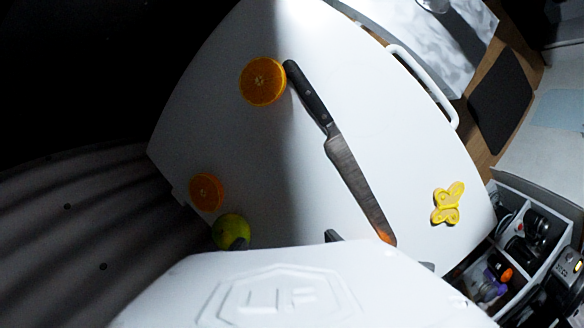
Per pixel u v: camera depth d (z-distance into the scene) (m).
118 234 0.248
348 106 0.255
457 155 0.243
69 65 0.107
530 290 0.313
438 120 0.235
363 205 0.282
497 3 0.477
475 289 0.746
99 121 0.252
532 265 0.408
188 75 0.274
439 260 0.298
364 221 0.299
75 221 0.176
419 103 0.235
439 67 0.338
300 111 0.267
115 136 0.328
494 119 0.823
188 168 0.324
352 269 0.054
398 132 0.253
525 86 0.649
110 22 0.128
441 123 0.235
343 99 0.253
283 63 0.236
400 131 0.252
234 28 0.241
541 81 0.548
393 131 0.254
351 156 0.265
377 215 0.283
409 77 0.226
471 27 0.270
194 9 0.259
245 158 0.300
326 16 0.219
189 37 0.319
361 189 0.276
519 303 0.307
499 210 0.869
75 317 0.083
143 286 0.235
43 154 0.127
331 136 0.260
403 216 0.286
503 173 0.782
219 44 0.252
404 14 0.312
